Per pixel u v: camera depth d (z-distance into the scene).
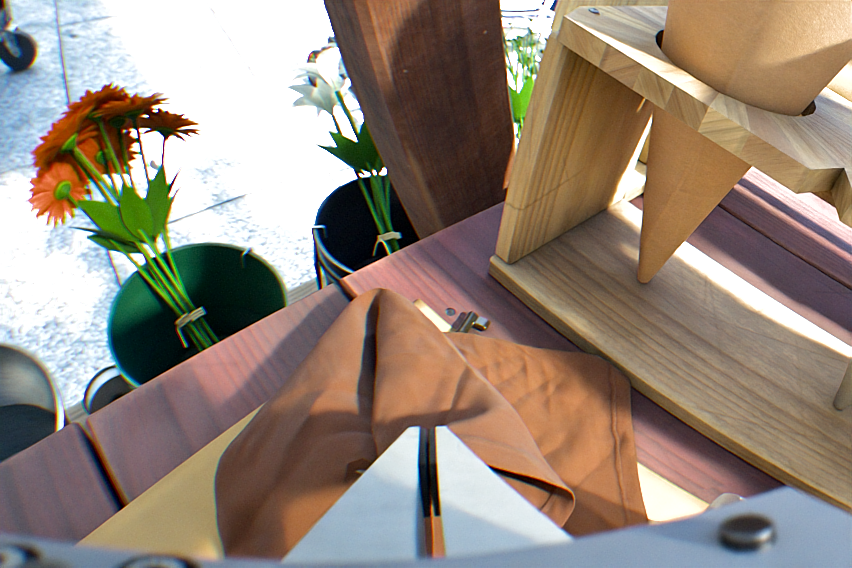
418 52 0.244
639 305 0.299
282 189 0.864
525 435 0.159
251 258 0.405
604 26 0.219
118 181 0.537
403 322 0.175
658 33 0.253
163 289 0.294
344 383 0.140
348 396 0.137
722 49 0.213
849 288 0.464
